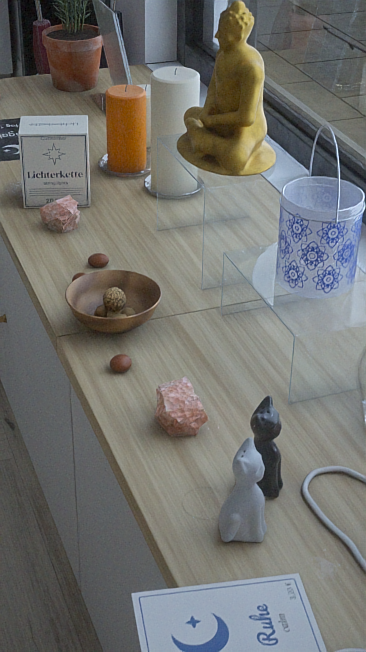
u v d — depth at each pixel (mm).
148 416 1211
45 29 2158
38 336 1576
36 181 1658
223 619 947
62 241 1586
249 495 1008
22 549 1783
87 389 1256
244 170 1405
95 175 1800
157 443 1169
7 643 1608
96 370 1291
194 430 1175
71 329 1371
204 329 1376
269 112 1925
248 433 1187
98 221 1647
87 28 2191
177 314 1409
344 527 1056
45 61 2336
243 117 1386
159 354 1323
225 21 1365
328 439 1179
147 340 1351
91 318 1318
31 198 1673
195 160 1433
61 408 1496
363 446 1169
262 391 1258
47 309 1414
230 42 1377
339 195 1173
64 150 1633
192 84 1631
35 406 1727
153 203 1707
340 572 1003
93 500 1387
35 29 2297
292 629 938
